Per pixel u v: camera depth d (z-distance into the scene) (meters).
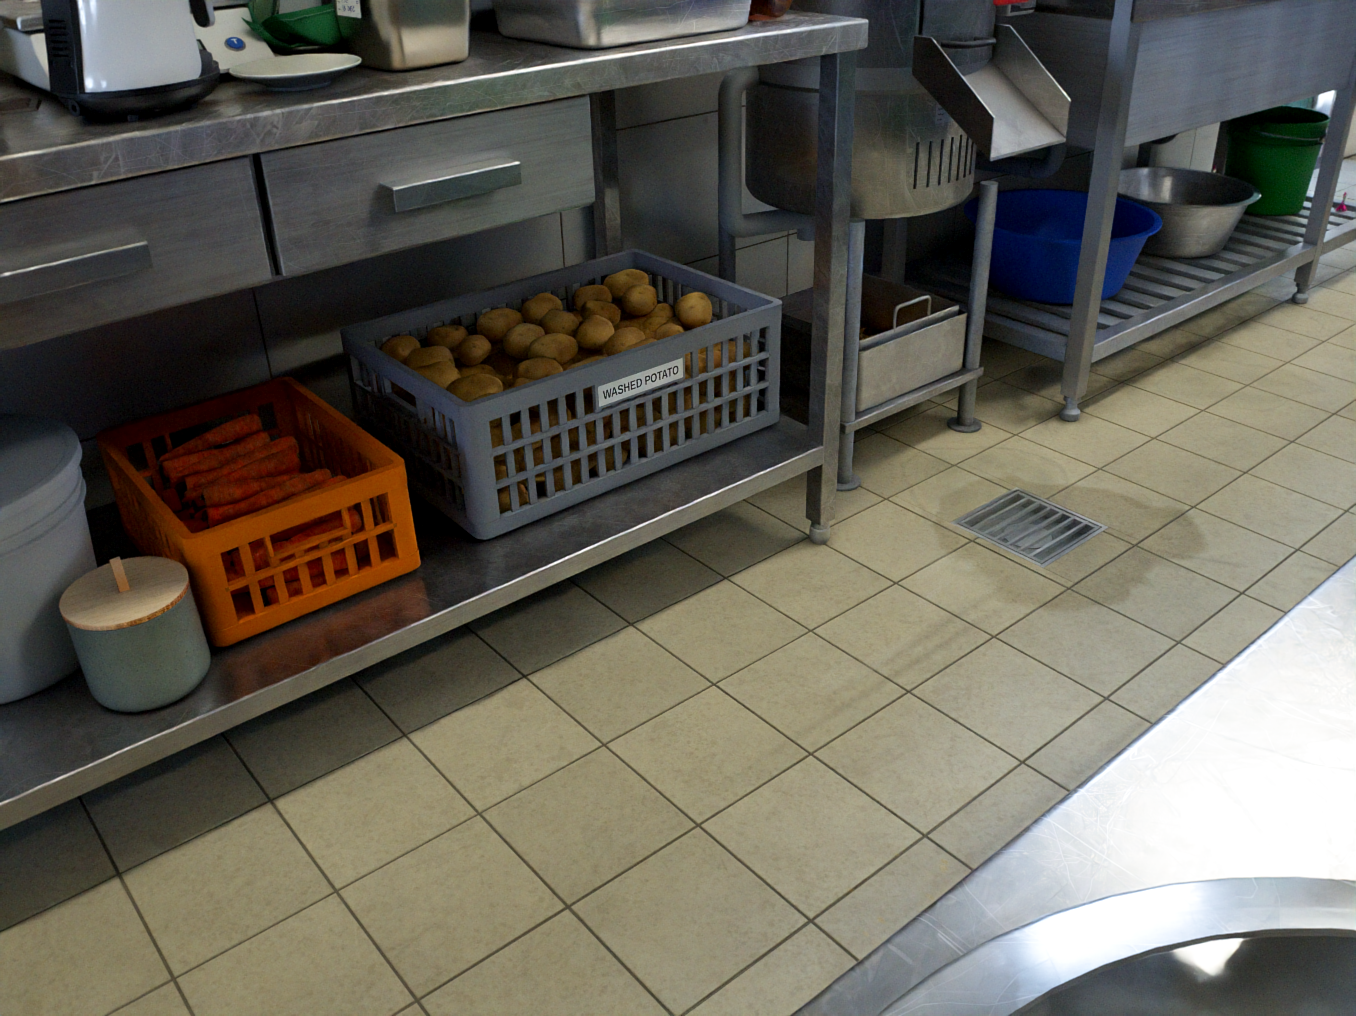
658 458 1.815
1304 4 2.426
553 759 1.558
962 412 2.381
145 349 1.757
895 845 1.409
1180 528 2.036
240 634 1.450
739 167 2.013
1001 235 2.504
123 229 1.083
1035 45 2.173
